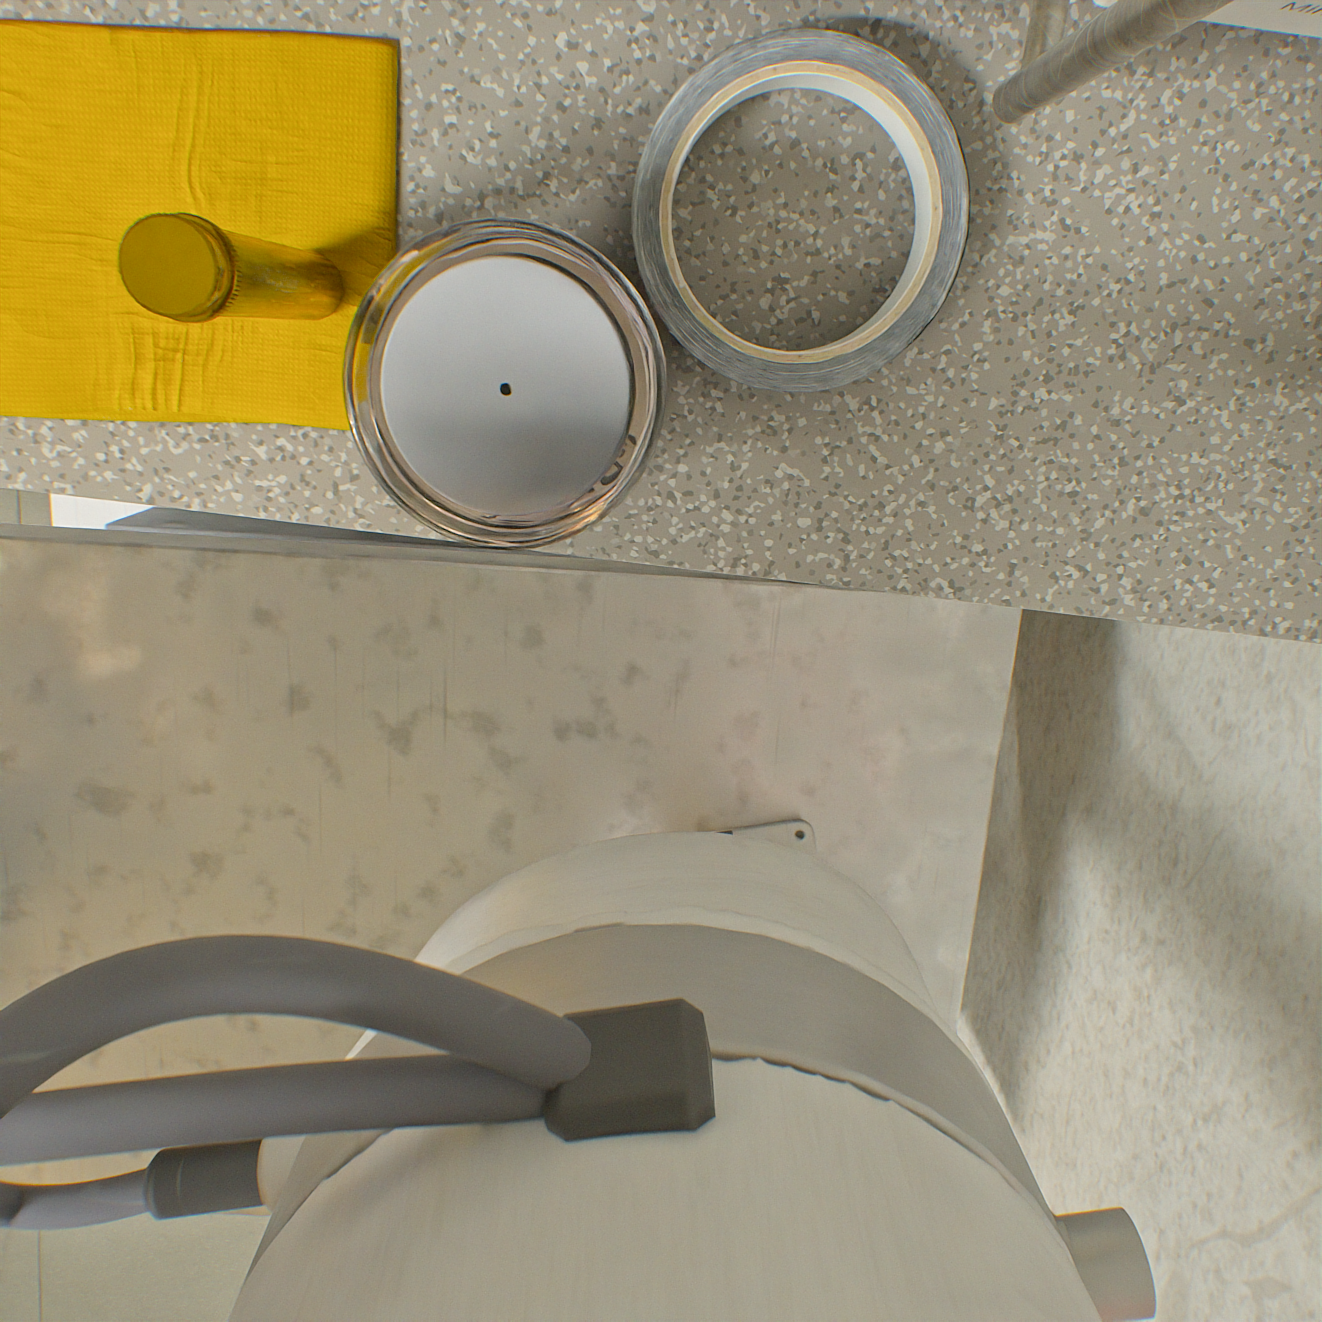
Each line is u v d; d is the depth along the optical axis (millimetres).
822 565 420
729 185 385
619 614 582
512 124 379
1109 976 678
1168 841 628
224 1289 1603
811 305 396
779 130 380
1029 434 408
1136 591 424
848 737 601
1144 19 230
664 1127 80
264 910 624
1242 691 572
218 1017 642
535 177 383
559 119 379
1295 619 428
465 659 587
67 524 1092
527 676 590
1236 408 407
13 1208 140
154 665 586
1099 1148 667
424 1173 82
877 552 419
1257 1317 505
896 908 628
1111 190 387
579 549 418
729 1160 78
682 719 597
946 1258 74
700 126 360
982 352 400
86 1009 68
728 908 138
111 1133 82
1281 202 388
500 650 586
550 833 614
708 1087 81
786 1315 65
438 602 579
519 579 576
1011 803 866
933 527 417
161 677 588
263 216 384
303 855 616
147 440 405
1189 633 631
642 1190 75
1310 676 519
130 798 606
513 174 383
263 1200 138
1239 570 423
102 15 369
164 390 398
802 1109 84
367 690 591
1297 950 506
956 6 371
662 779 606
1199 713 611
